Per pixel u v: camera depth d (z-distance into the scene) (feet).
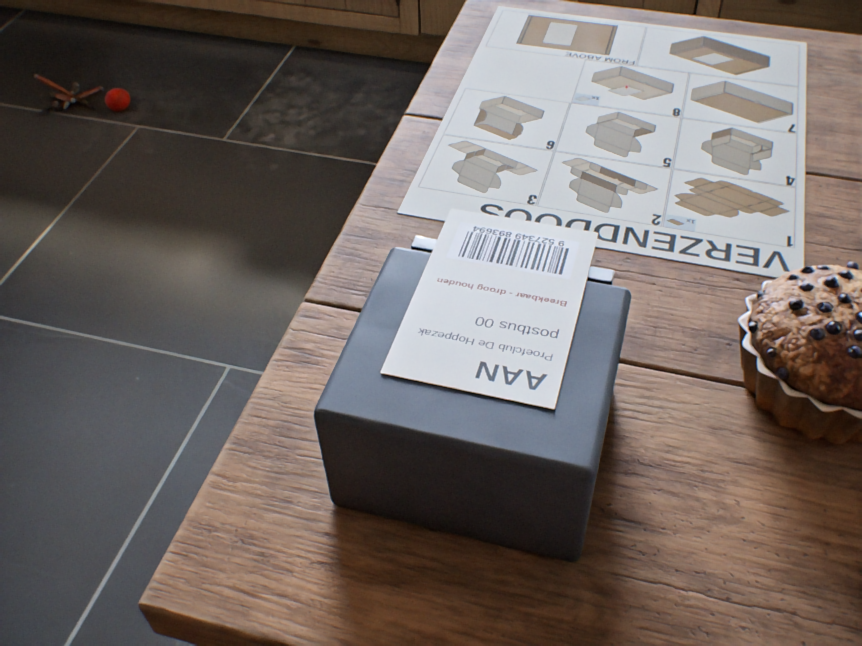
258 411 1.543
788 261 1.772
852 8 5.824
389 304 1.373
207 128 6.635
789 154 2.010
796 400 1.416
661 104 2.155
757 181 1.946
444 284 1.397
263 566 1.342
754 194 1.916
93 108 6.819
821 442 1.477
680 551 1.346
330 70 7.154
